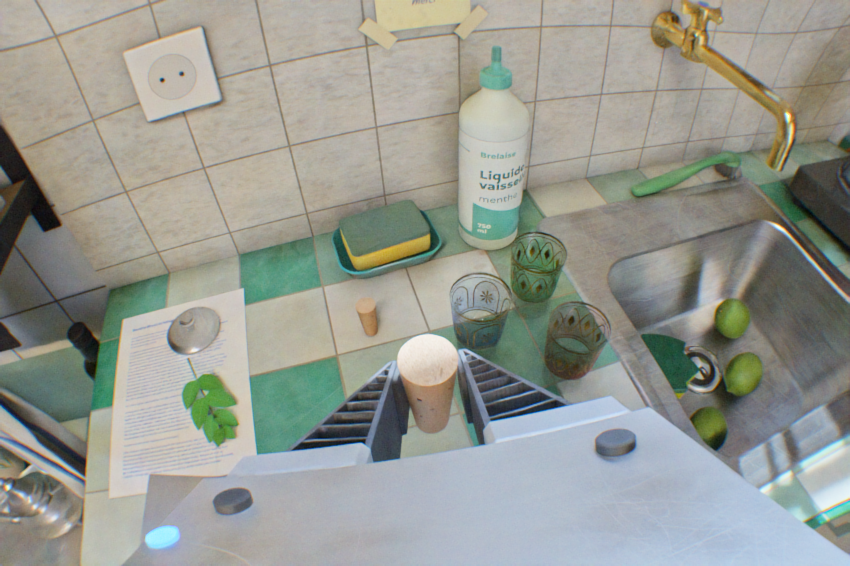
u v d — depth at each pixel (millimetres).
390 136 544
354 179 574
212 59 417
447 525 52
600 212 619
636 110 605
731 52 559
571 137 614
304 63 452
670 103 609
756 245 632
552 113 578
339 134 524
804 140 755
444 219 628
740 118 665
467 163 503
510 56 505
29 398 695
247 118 477
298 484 69
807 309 560
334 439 106
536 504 53
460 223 582
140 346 513
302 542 52
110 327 535
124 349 510
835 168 591
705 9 425
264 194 552
